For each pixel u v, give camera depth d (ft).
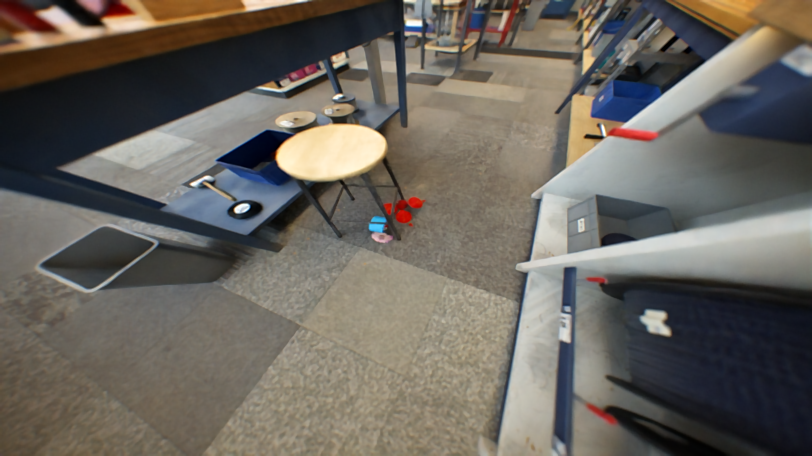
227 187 3.198
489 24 13.373
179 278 2.366
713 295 1.203
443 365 2.222
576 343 2.120
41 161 1.091
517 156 4.517
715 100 1.115
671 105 1.775
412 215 3.529
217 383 2.159
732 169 2.092
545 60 8.607
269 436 1.911
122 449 1.876
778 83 0.963
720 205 2.532
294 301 2.668
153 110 1.358
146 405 2.061
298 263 3.003
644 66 6.988
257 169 3.292
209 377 2.192
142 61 1.230
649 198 2.814
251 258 3.067
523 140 4.905
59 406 2.067
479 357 2.262
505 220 3.428
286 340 2.394
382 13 2.776
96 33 1.033
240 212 2.777
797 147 1.746
